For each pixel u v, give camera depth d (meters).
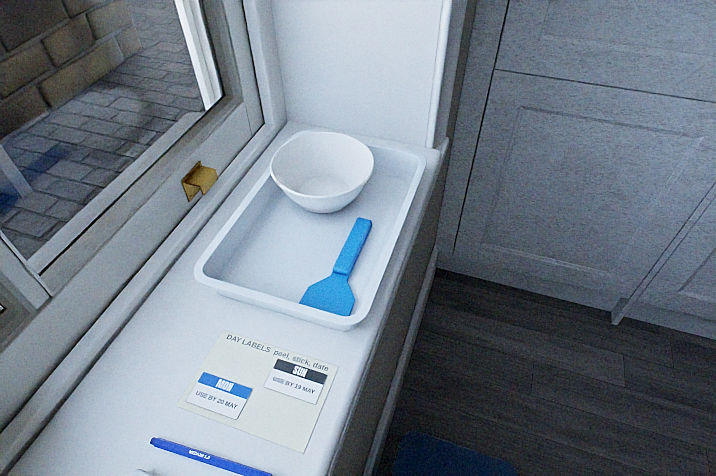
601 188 1.288
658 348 1.584
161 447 0.458
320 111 0.823
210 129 0.682
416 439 1.080
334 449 0.468
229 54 0.684
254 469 0.443
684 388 1.486
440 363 1.550
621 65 1.042
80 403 0.495
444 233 1.604
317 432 0.473
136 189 0.584
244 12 0.683
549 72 1.105
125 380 0.512
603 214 1.346
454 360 1.557
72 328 0.513
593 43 1.033
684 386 1.491
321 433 0.472
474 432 1.395
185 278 0.609
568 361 1.553
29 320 0.462
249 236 0.652
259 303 0.560
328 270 0.613
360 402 0.799
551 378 1.512
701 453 1.351
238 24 0.676
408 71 0.713
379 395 1.081
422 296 1.525
